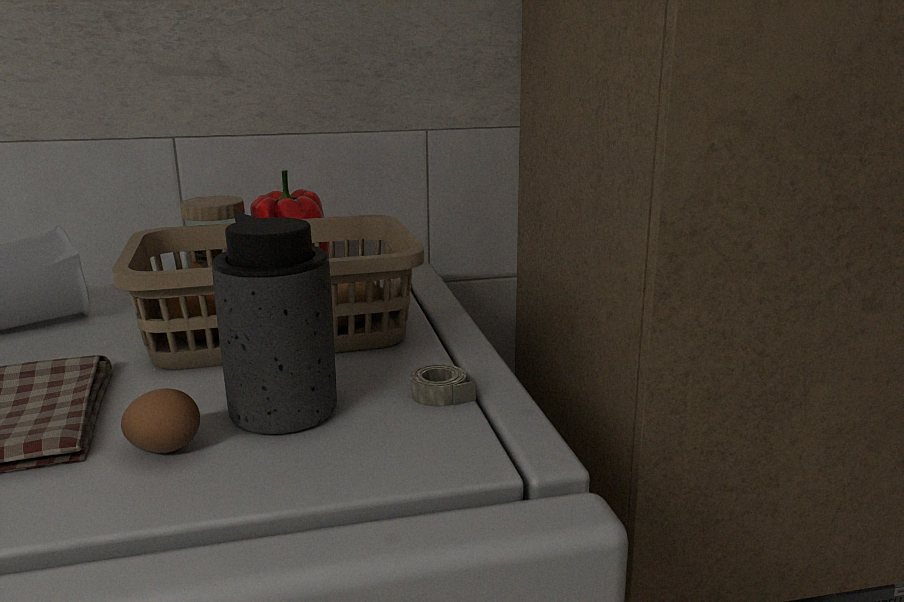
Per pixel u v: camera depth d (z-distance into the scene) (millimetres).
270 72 899
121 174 892
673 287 662
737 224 656
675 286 662
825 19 617
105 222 904
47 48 843
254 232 504
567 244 842
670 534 744
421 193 976
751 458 738
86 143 874
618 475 756
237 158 915
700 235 652
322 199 951
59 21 838
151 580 392
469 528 430
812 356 716
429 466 494
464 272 1022
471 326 740
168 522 439
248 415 529
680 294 665
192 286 609
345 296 697
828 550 796
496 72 957
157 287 602
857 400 744
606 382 767
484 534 425
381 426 547
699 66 606
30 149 864
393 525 434
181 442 501
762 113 630
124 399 594
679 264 656
